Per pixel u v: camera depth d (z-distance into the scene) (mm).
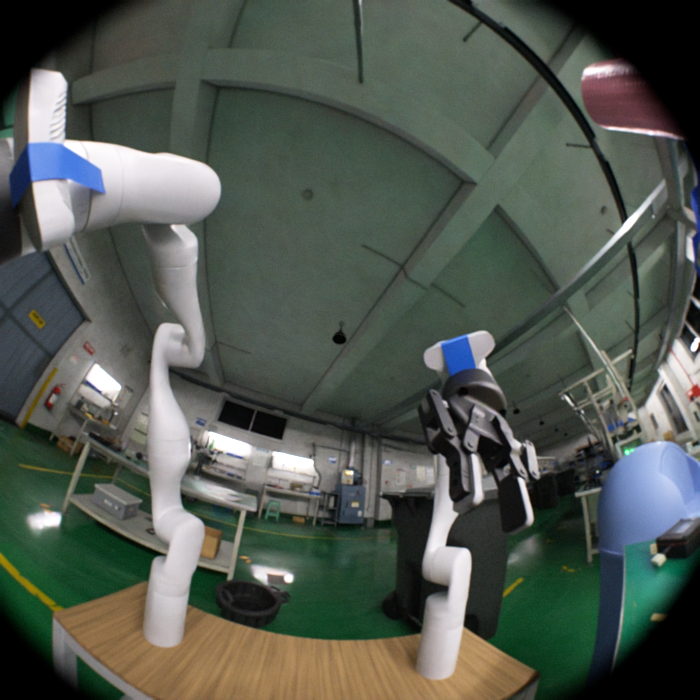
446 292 2353
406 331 3061
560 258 1250
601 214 733
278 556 1710
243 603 695
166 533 223
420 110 722
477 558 594
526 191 1069
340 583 1247
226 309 3147
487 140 851
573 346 2425
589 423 2121
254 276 2562
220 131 1038
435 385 3160
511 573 882
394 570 1557
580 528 1033
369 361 3843
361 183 1499
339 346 3596
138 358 3738
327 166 1393
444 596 204
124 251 2106
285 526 3268
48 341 1280
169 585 161
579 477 5020
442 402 154
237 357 4381
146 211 97
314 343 3618
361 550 2325
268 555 1672
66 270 1225
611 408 798
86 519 614
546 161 727
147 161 69
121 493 1007
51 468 748
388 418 6218
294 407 6041
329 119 1014
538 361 3008
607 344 2033
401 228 1817
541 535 1489
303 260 2308
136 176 68
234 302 2999
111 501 839
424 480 6220
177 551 209
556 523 1679
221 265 2428
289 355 4032
